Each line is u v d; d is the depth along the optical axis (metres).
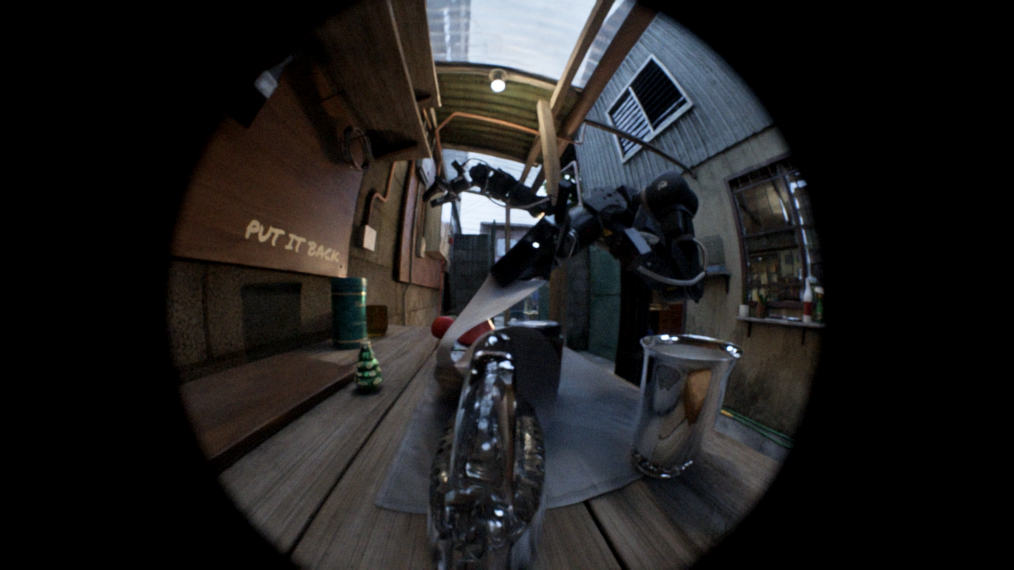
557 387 0.146
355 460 0.089
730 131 0.463
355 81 0.220
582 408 0.174
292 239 0.249
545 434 0.141
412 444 0.121
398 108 0.367
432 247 1.223
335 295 0.331
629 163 2.047
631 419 0.141
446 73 0.652
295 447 0.074
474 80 0.700
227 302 0.117
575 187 4.205
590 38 0.264
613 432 0.129
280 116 0.108
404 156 0.609
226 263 0.108
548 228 0.206
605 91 1.922
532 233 0.215
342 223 0.414
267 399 0.094
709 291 1.178
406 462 0.100
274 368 0.154
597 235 0.233
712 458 0.056
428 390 0.218
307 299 0.326
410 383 0.234
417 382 0.239
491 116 1.002
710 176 0.922
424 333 0.579
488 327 0.475
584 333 3.351
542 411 0.149
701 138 0.828
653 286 0.287
